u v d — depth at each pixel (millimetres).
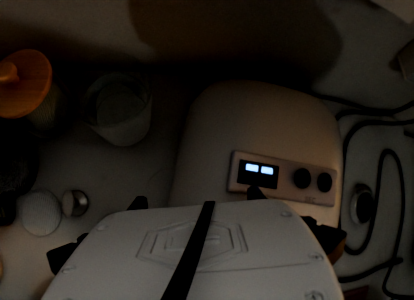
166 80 309
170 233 97
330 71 226
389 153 227
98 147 303
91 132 309
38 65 237
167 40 261
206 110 224
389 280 179
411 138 255
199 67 303
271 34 207
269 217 90
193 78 304
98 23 248
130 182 287
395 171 218
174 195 235
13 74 218
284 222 83
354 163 240
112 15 233
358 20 134
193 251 67
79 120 315
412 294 172
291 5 160
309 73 246
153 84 310
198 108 236
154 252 83
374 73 187
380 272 189
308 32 183
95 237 105
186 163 227
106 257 85
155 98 305
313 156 178
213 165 202
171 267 72
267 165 181
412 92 170
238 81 221
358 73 204
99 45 291
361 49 166
